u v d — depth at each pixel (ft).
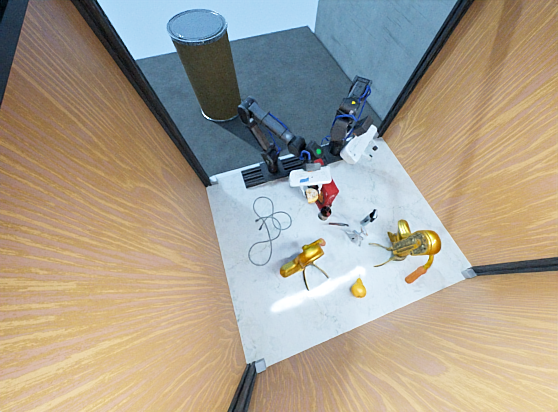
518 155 2.378
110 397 0.765
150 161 1.778
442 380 1.312
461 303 2.384
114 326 0.882
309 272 3.262
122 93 1.662
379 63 7.817
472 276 3.179
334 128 2.369
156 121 2.267
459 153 2.998
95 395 0.715
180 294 1.552
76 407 0.647
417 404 1.201
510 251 2.758
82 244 0.854
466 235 3.282
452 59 2.716
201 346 1.621
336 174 4.019
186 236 2.057
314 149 2.697
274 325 2.955
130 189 1.336
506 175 2.545
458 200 3.231
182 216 2.126
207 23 6.078
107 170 1.167
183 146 2.769
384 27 7.114
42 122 0.851
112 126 1.362
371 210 3.723
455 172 3.140
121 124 1.488
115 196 1.164
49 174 0.808
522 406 0.960
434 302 2.752
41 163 0.790
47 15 1.084
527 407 0.947
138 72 1.835
